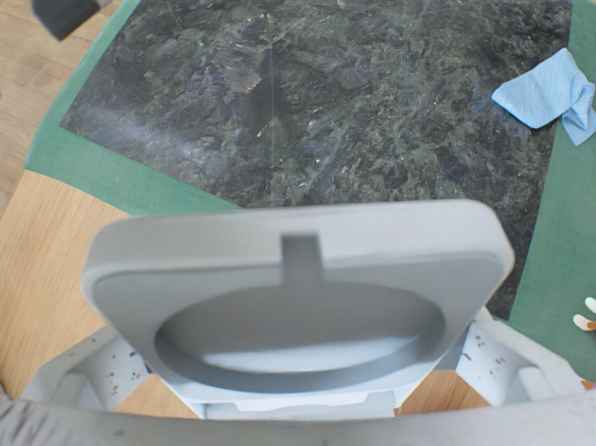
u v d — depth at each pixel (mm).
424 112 338
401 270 52
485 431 54
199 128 319
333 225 52
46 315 282
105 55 326
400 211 54
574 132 348
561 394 67
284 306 68
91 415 57
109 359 84
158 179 310
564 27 376
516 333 85
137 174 310
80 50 1293
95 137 311
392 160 326
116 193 305
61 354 78
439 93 343
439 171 328
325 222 53
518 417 56
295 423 58
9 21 1300
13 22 1300
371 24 352
